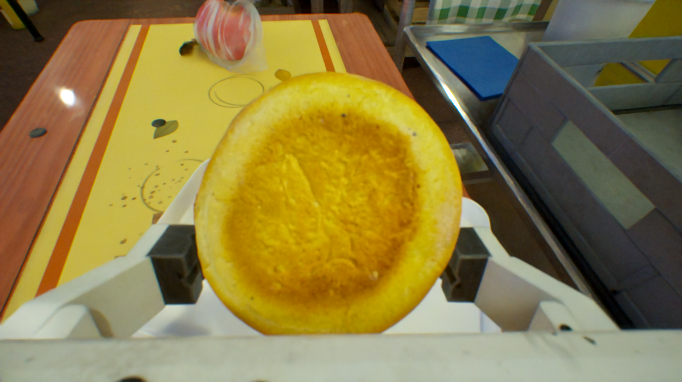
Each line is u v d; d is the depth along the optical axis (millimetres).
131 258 83
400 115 83
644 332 60
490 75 531
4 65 1763
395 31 1823
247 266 82
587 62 386
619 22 493
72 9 2219
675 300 246
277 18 599
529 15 712
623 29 502
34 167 343
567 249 331
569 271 307
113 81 446
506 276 86
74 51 488
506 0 663
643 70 568
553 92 329
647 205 363
